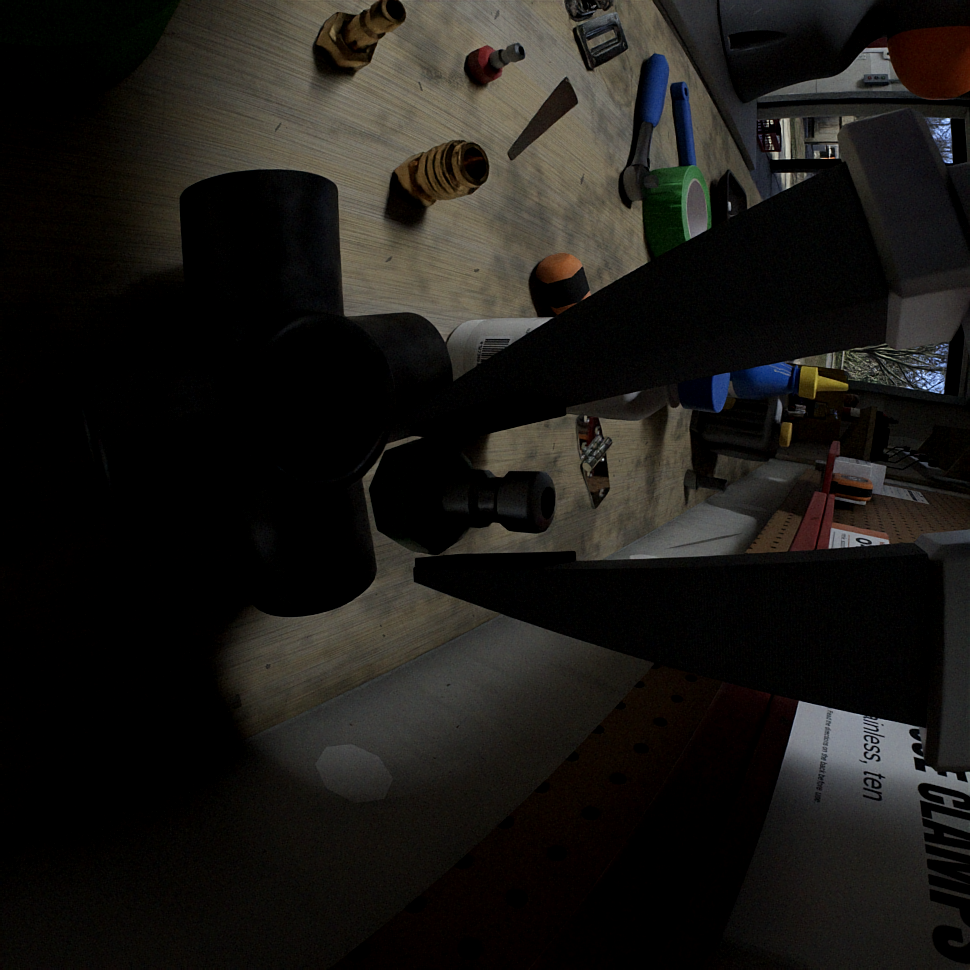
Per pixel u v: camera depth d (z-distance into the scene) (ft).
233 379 0.363
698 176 1.556
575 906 0.430
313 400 0.568
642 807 0.586
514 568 0.272
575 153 1.160
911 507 2.833
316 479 0.437
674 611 0.209
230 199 0.338
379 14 0.490
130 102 0.374
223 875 0.441
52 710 0.418
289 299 0.396
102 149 0.369
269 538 0.451
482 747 0.788
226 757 0.646
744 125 2.437
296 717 0.785
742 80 2.121
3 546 0.367
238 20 0.436
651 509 2.086
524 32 0.890
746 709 0.291
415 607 1.001
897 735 0.324
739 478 3.697
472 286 0.965
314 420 0.561
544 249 1.139
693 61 1.802
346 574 0.510
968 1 1.187
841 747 0.314
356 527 0.520
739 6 1.798
